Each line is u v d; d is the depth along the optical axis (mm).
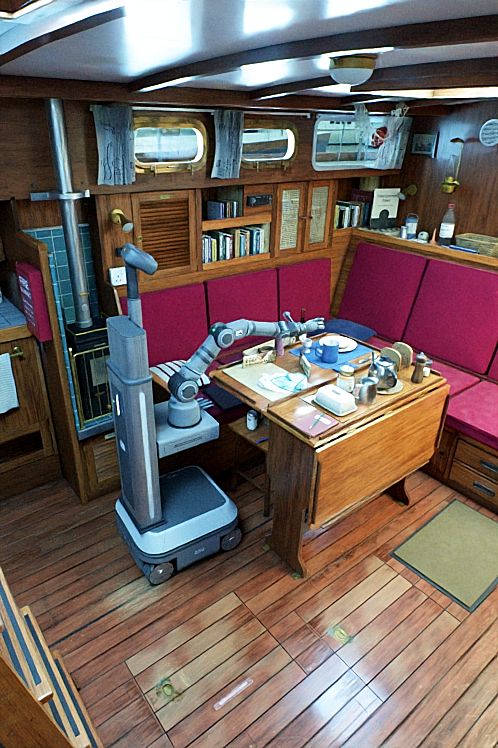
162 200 2628
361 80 1459
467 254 2998
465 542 2323
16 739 937
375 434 1966
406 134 3337
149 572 2045
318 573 2161
